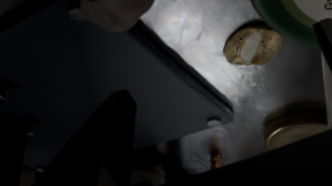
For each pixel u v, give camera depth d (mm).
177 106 374
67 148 90
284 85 394
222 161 505
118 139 92
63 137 395
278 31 212
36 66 307
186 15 307
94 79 329
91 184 77
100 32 289
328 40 104
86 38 292
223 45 338
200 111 386
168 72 335
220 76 369
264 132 453
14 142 363
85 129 95
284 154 53
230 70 365
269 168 52
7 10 274
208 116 395
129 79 335
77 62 310
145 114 378
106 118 97
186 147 465
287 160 52
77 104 353
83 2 226
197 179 53
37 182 81
